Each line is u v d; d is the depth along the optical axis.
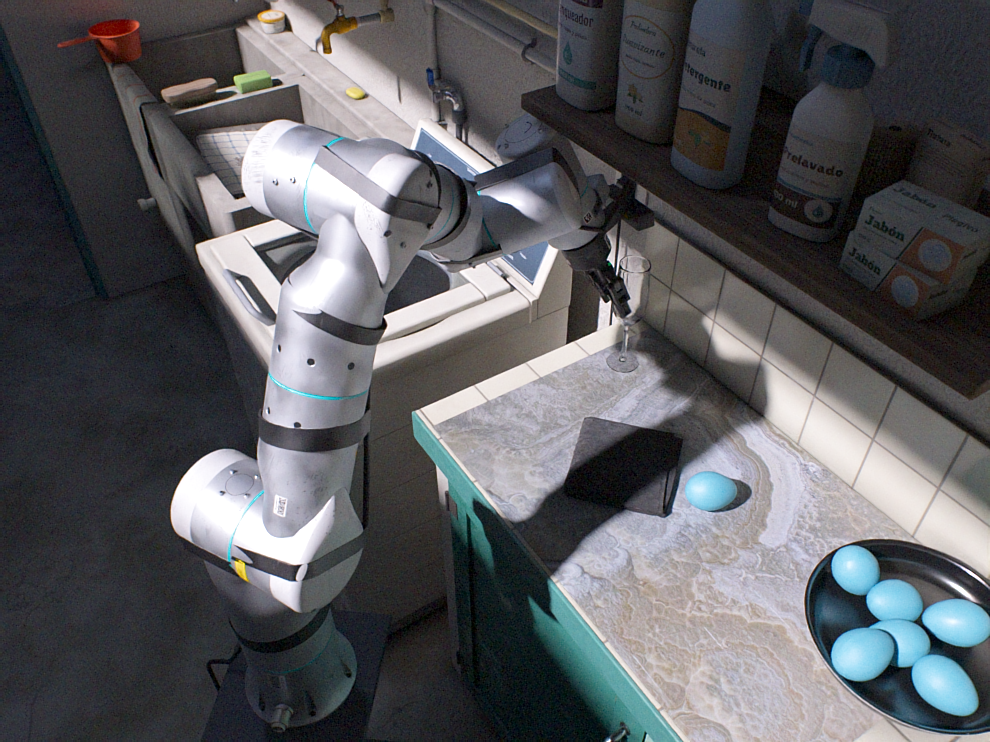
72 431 2.635
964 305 0.793
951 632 1.068
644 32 0.963
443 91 1.905
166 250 3.163
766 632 1.115
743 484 1.303
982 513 1.108
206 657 2.059
